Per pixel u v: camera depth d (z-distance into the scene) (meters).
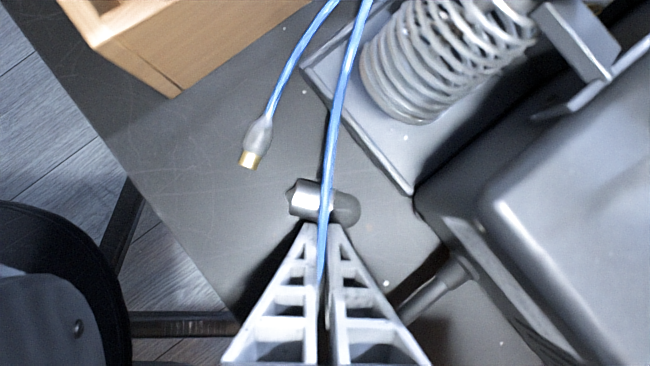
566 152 0.134
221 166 0.236
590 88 0.136
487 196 0.136
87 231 0.966
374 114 0.226
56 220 0.512
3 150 0.968
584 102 0.136
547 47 0.209
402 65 0.162
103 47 0.155
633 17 0.200
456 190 0.162
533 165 0.135
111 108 0.236
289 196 0.225
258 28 0.226
